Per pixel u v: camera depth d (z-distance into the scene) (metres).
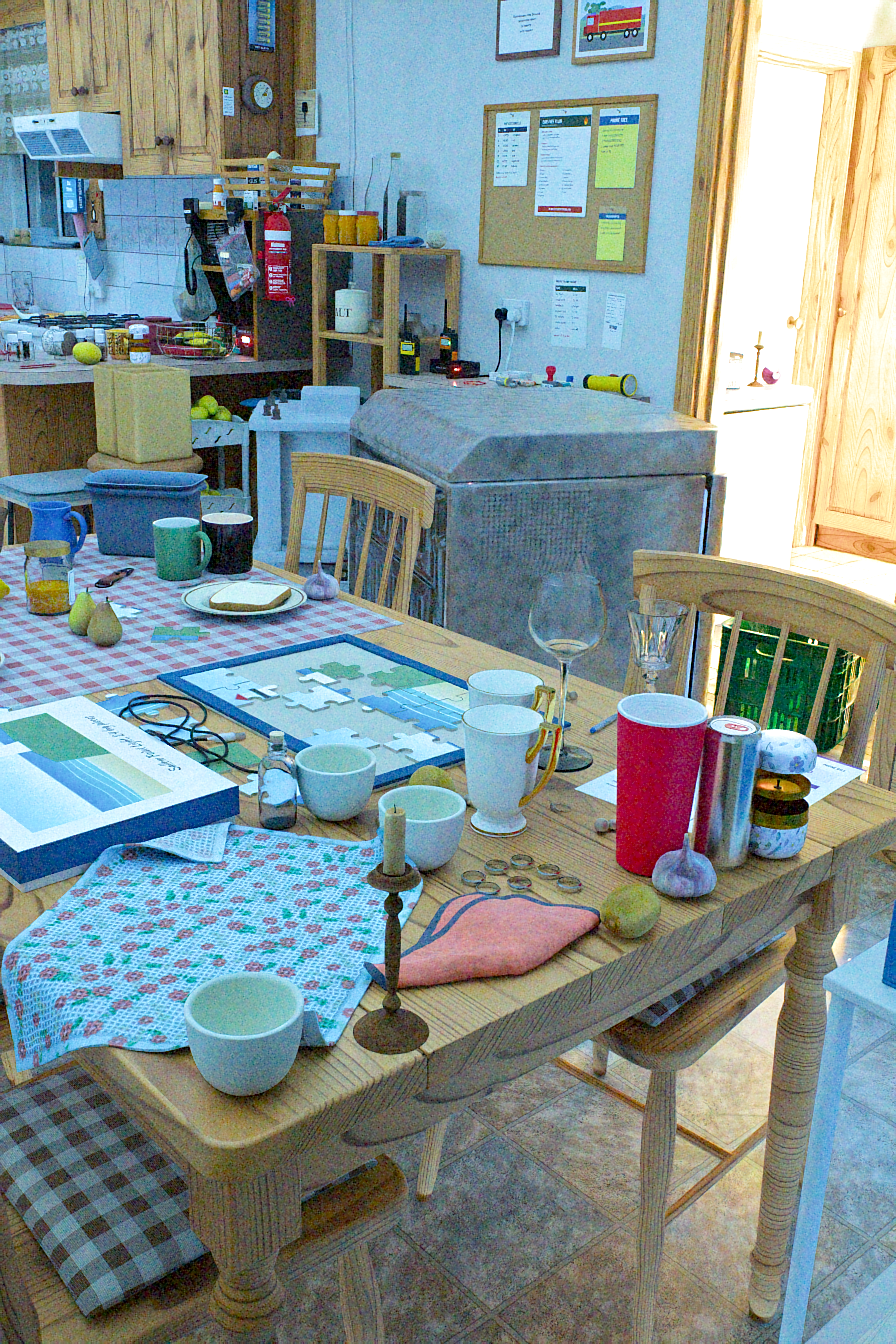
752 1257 1.671
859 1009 2.387
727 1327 1.681
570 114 3.745
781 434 4.527
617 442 2.574
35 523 2.247
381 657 1.856
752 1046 2.268
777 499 4.617
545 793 1.436
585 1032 1.228
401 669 1.797
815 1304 1.722
